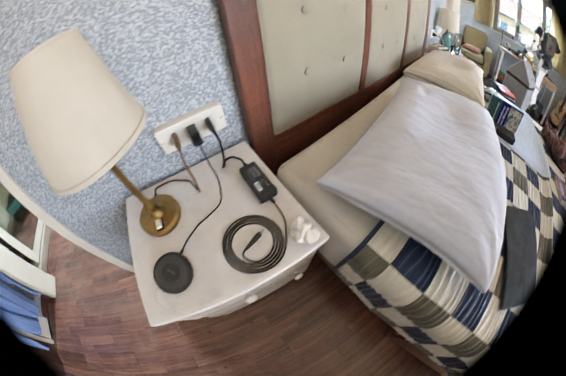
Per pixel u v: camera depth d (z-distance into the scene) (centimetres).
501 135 33.5
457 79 52.0
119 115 20.7
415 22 77.2
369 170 30.8
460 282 14.3
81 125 15.7
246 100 47.3
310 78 54.8
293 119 60.5
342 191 33.1
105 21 25.0
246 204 40.6
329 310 52.1
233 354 40.1
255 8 35.8
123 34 28.3
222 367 34.2
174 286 25.7
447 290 14.7
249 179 42.5
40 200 28.6
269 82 48.7
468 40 177.3
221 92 47.3
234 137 57.0
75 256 71.2
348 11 48.5
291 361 35.5
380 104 65.2
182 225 37.7
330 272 66.1
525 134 27.6
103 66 20.0
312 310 53.8
